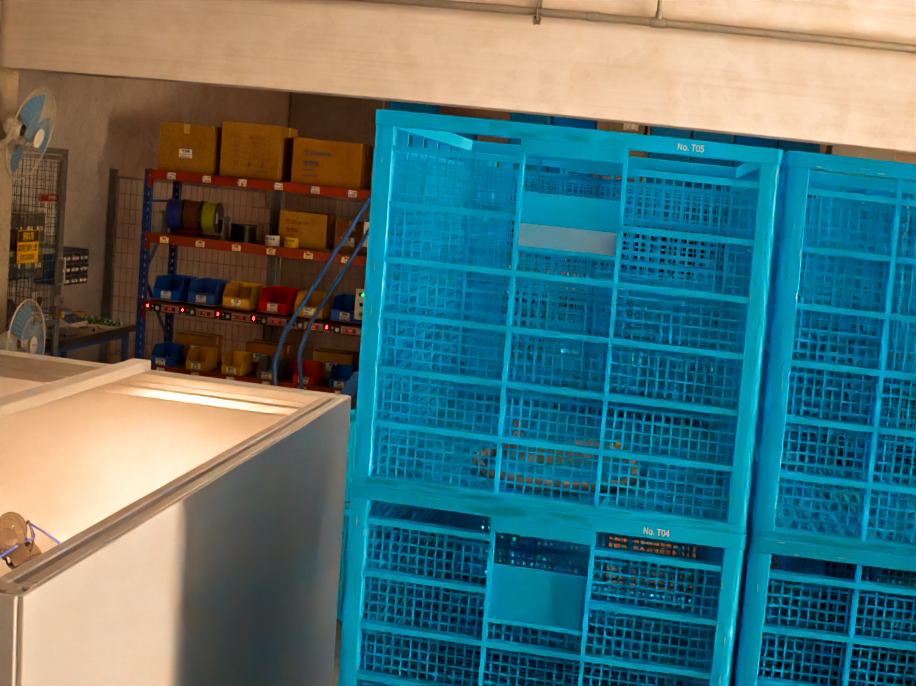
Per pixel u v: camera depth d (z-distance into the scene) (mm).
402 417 1653
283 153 9111
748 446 1374
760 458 1381
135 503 1478
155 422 2435
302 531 2101
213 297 9157
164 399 2388
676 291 1374
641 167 1983
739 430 1374
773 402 1367
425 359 1783
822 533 1378
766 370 1528
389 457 1566
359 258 8928
